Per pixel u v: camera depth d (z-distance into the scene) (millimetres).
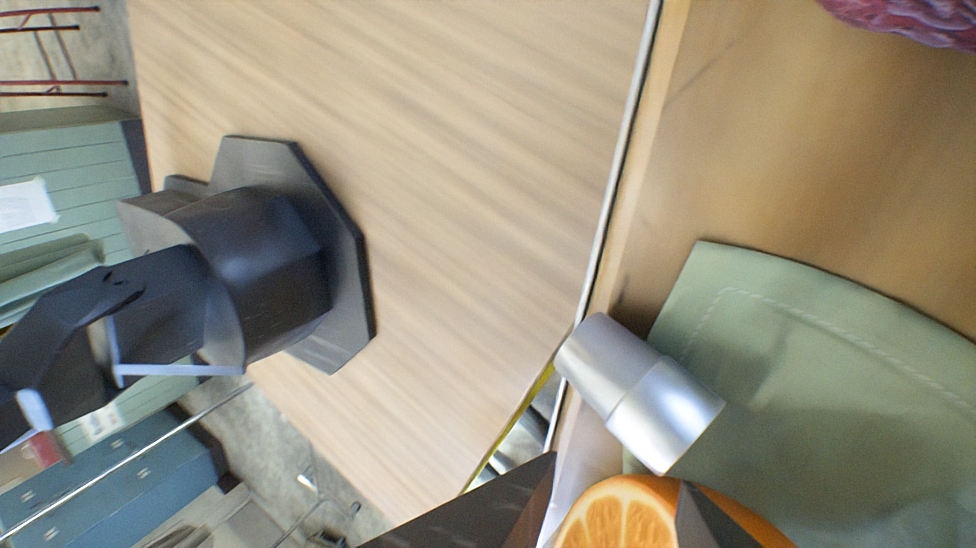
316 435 478
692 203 126
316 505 2550
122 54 2169
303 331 346
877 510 127
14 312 996
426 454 368
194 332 312
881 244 106
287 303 310
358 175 286
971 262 98
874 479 125
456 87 222
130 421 2779
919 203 99
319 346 381
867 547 133
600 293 154
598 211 206
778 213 115
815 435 130
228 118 345
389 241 294
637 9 166
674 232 132
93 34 2266
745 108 111
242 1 286
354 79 258
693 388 123
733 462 148
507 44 200
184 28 334
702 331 137
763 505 148
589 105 190
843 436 126
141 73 397
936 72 90
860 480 127
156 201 397
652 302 144
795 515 143
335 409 429
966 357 104
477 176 236
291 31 272
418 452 373
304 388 450
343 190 300
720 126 115
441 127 237
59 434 2449
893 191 101
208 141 375
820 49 99
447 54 218
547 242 227
